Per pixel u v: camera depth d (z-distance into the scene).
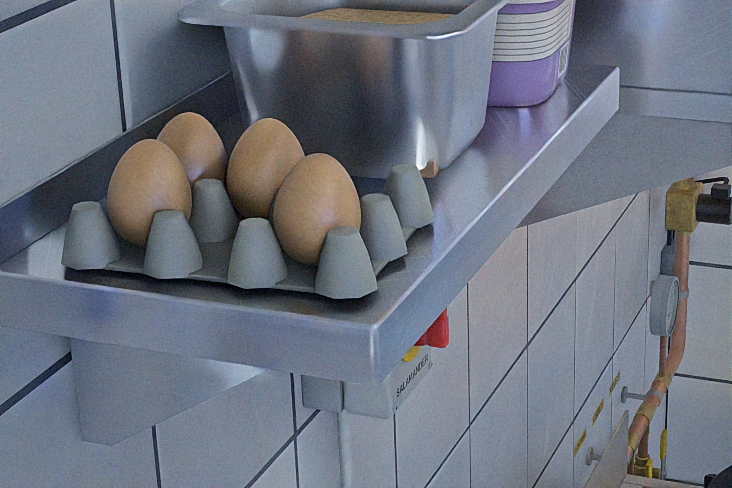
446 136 0.922
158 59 0.979
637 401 2.444
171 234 0.799
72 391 0.933
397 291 0.787
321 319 0.761
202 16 0.906
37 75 0.862
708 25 1.145
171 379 0.896
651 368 2.515
